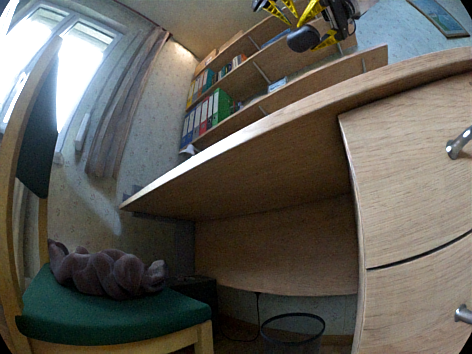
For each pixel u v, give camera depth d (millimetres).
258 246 773
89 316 128
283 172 353
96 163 672
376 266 109
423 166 91
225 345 643
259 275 725
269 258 718
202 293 776
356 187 159
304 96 759
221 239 943
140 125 1075
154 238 987
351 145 156
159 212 823
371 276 109
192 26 1402
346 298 543
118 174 886
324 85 675
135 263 257
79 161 682
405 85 107
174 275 1018
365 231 127
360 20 703
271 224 758
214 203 613
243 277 779
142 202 607
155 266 364
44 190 235
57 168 556
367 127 145
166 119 1278
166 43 1410
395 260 96
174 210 754
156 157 1142
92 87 774
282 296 761
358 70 549
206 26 1424
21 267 208
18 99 65
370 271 112
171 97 1360
